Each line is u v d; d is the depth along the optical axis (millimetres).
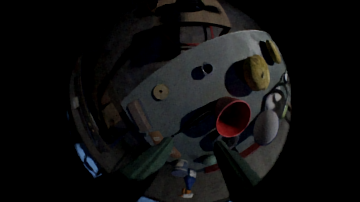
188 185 308
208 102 282
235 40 190
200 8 219
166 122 332
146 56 980
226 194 324
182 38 843
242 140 308
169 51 919
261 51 164
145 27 819
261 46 152
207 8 225
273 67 161
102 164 872
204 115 268
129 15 680
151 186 882
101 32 790
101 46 932
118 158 1454
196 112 300
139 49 955
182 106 301
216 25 294
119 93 1233
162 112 321
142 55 981
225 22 252
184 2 174
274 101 201
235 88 249
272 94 199
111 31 827
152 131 361
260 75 146
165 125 338
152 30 835
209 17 262
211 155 331
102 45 960
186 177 356
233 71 233
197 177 832
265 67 132
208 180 698
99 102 869
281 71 131
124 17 689
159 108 318
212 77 254
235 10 358
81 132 724
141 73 1066
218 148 78
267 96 203
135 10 625
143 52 965
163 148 71
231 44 201
